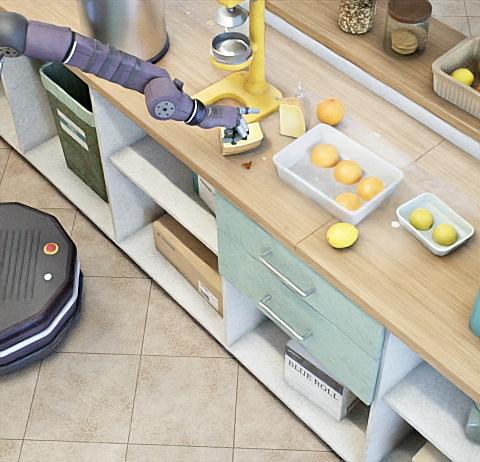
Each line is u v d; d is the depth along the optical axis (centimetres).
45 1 288.4
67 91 333.1
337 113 242.2
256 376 288.2
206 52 269.5
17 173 365.0
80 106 304.7
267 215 224.7
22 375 300.5
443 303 205.7
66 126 326.4
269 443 282.5
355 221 223.0
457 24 428.7
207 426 286.8
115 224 317.4
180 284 311.7
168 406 291.8
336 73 261.9
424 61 241.0
